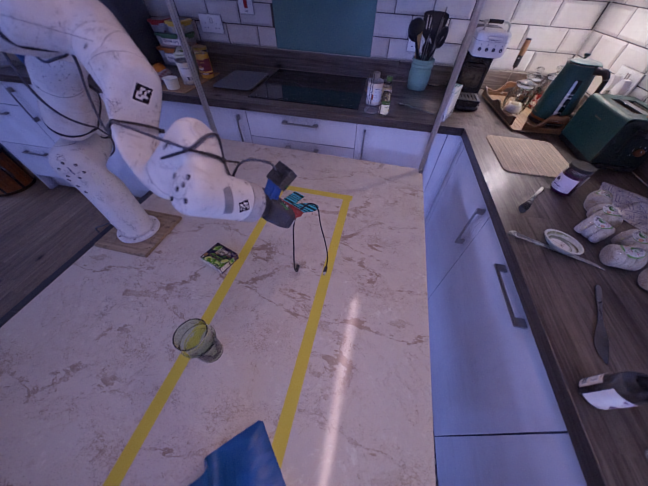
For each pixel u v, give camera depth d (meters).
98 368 0.558
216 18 1.454
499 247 0.748
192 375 0.557
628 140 0.842
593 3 1.168
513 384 0.601
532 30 1.271
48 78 0.465
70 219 1.865
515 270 0.626
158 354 0.583
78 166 0.581
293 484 0.449
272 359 0.586
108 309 0.649
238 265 0.758
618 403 0.379
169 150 0.348
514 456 0.562
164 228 0.828
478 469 0.680
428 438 0.501
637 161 0.888
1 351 0.572
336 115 1.181
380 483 0.455
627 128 0.817
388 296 0.710
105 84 0.349
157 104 0.413
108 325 0.622
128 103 0.375
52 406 0.509
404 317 0.670
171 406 0.518
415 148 1.261
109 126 0.372
